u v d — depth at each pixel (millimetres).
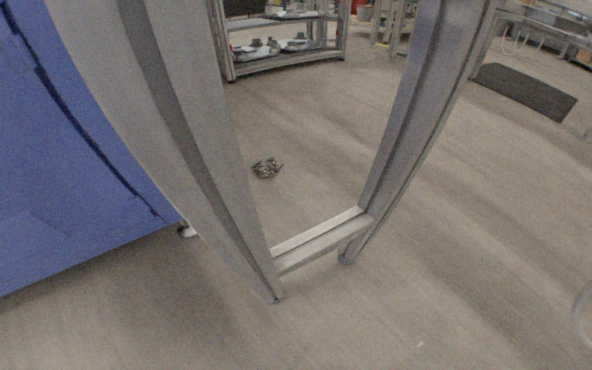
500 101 1381
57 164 349
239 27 1240
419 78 211
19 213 355
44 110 279
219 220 168
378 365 462
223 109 105
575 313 102
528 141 1068
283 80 1500
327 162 955
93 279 613
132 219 546
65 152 345
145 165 104
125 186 473
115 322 527
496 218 748
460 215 766
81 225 468
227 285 624
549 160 963
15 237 374
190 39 74
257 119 1176
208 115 103
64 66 254
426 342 492
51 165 343
